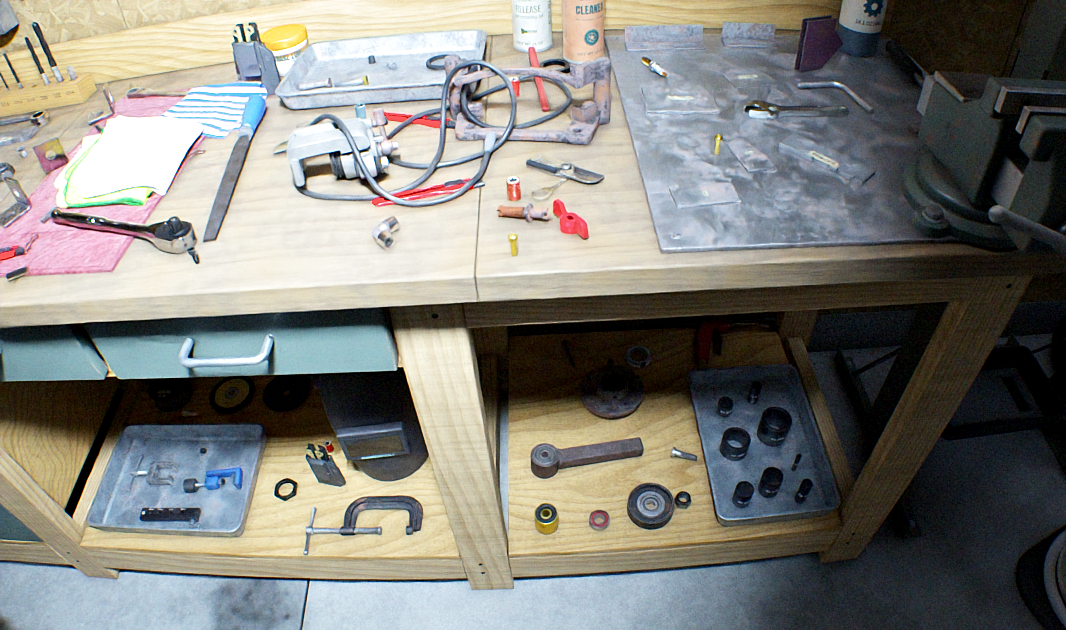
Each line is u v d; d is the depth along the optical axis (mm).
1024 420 1350
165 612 1297
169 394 1470
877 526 1239
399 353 859
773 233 705
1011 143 617
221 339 786
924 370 928
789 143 825
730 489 1298
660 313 801
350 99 955
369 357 815
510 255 703
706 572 1349
